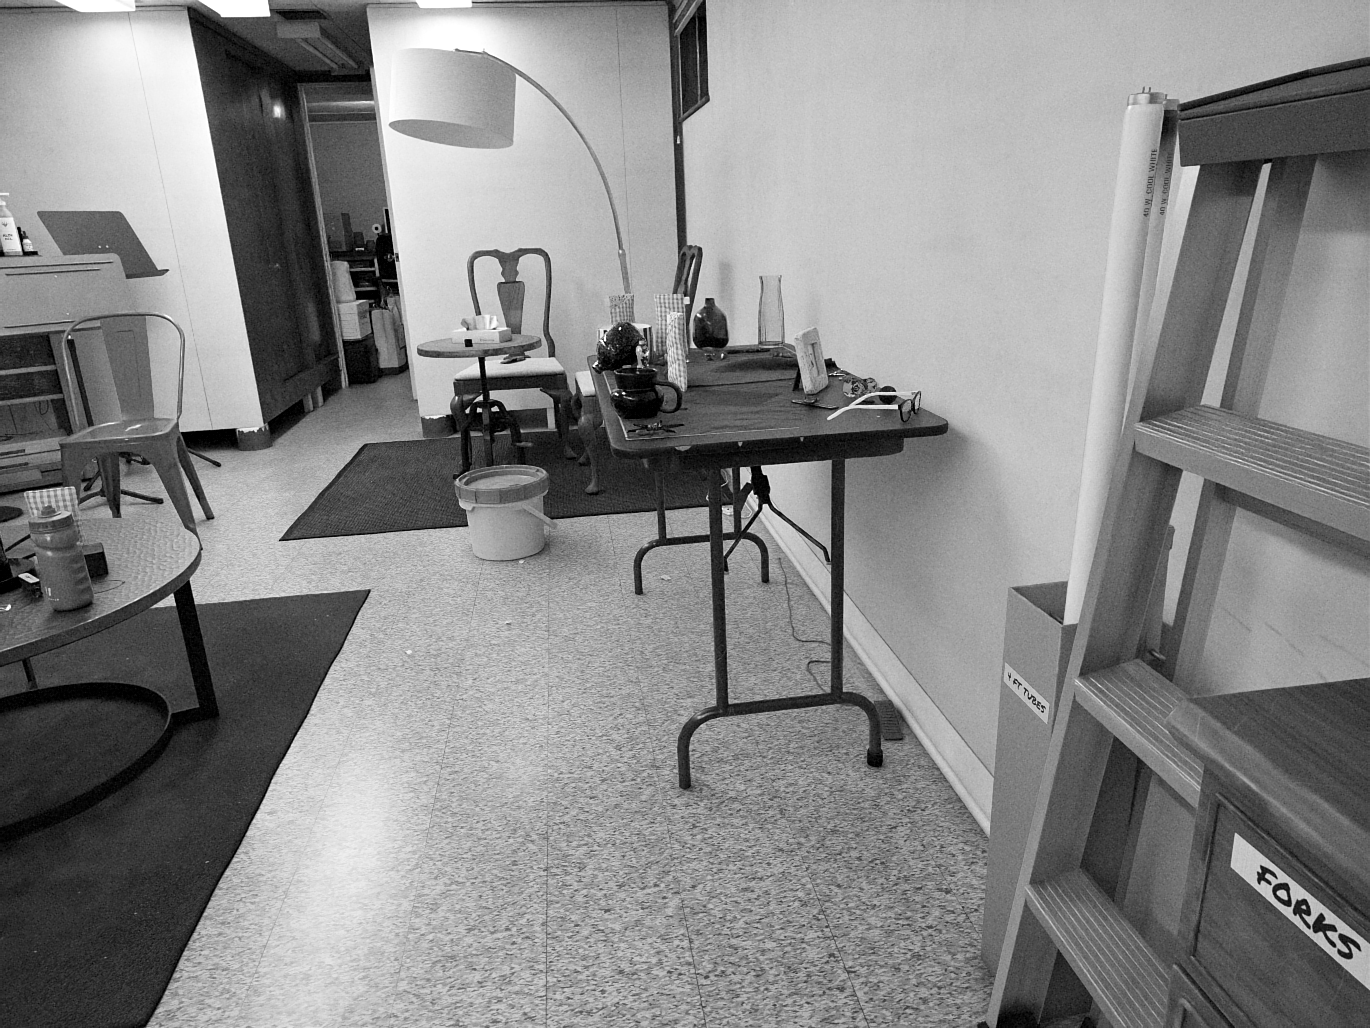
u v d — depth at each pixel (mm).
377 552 3285
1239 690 1027
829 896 1539
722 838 1694
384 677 2360
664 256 4956
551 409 5122
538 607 2754
